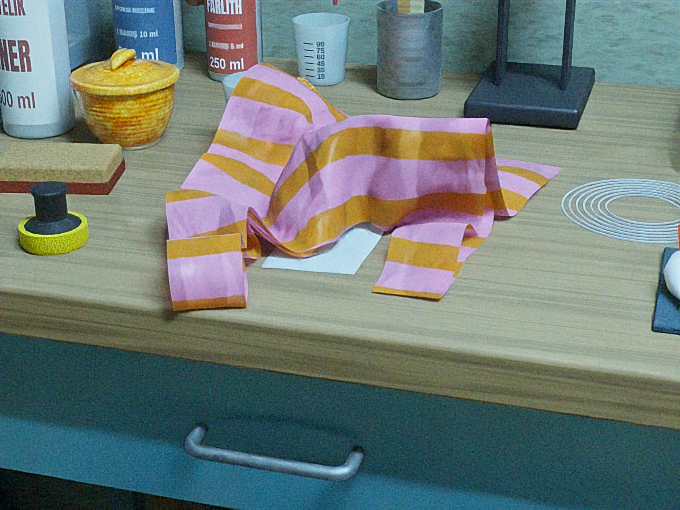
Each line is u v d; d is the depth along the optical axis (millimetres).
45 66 1150
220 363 863
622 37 1314
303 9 1402
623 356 791
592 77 1279
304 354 839
